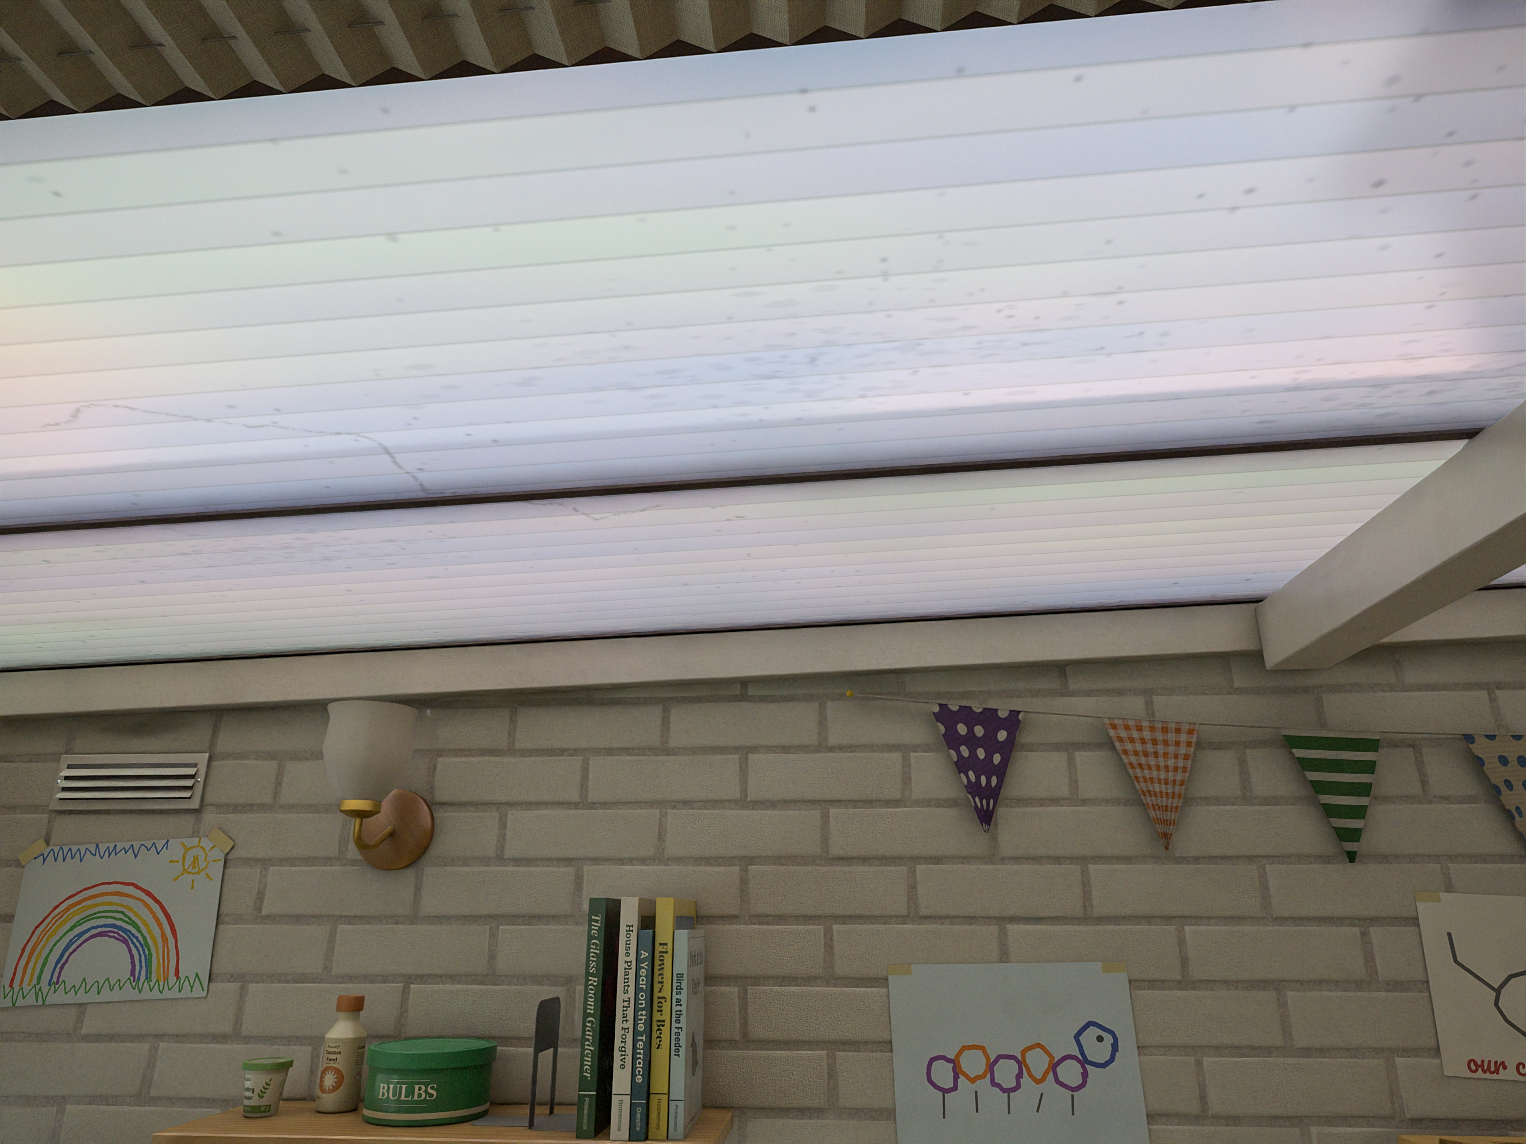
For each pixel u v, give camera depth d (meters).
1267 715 1.332
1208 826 1.290
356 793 1.252
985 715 1.345
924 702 1.360
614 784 1.373
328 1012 1.301
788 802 1.348
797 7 0.417
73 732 1.469
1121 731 1.321
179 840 1.395
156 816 1.413
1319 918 1.244
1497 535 0.863
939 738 1.359
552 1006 1.189
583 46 0.434
